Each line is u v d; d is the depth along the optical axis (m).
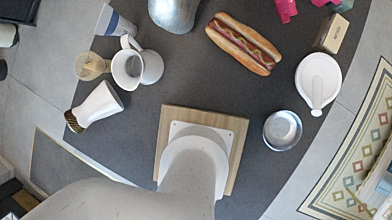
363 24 0.354
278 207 1.304
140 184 0.504
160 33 0.431
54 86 1.390
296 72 0.363
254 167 0.454
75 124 0.396
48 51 1.349
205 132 0.392
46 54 1.356
